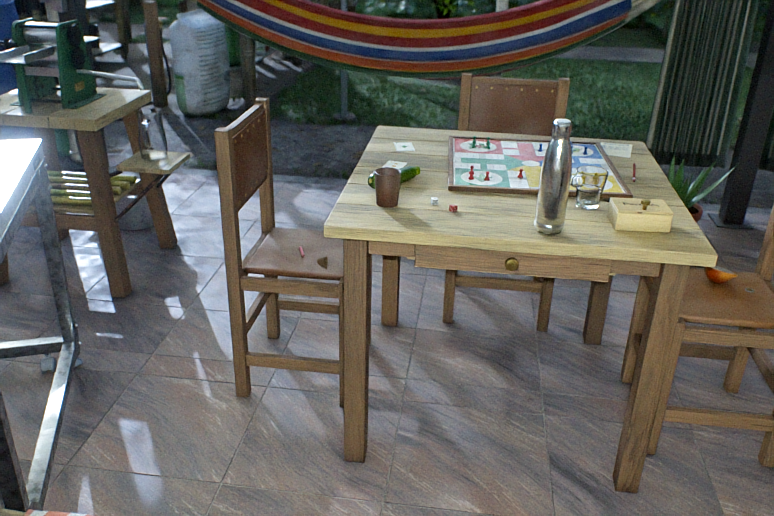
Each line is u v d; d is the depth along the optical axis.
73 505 1.881
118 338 2.609
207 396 2.313
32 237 3.375
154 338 2.615
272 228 2.416
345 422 1.994
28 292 2.900
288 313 2.799
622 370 2.439
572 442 2.154
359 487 1.965
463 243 1.669
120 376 2.399
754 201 4.043
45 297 2.866
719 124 3.649
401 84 6.534
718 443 2.166
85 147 2.677
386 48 3.544
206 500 1.908
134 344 2.576
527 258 1.707
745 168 3.582
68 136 4.080
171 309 2.805
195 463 2.034
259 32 3.582
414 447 2.117
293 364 2.238
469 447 2.123
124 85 6.254
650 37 9.523
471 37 3.516
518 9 3.488
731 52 3.531
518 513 1.893
